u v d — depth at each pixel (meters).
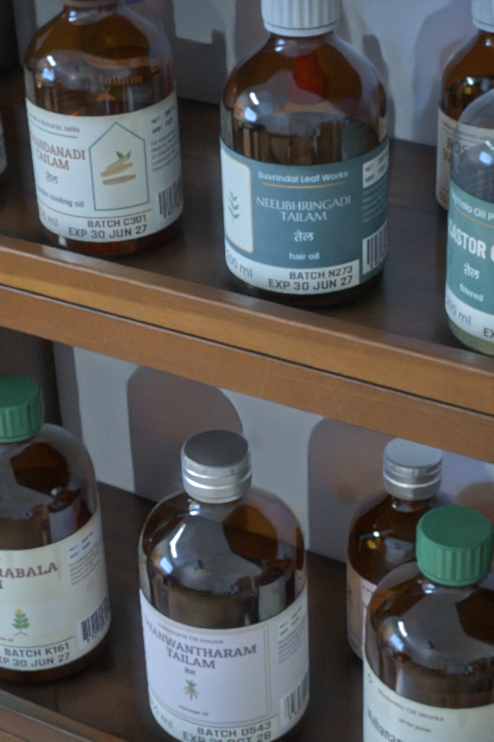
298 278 0.612
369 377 0.576
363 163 0.596
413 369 0.565
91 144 0.635
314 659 0.839
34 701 0.821
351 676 0.828
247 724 0.762
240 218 0.612
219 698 0.752
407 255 0.658
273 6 0.579
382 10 0.729
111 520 0.945
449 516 0.682
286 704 0.769
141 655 0.847
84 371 0.940
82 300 0.630
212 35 0.782
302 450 0.884
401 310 0.621
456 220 0.573
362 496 0.878
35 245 0.638
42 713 0.788
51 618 0.806
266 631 0.737
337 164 0.589
